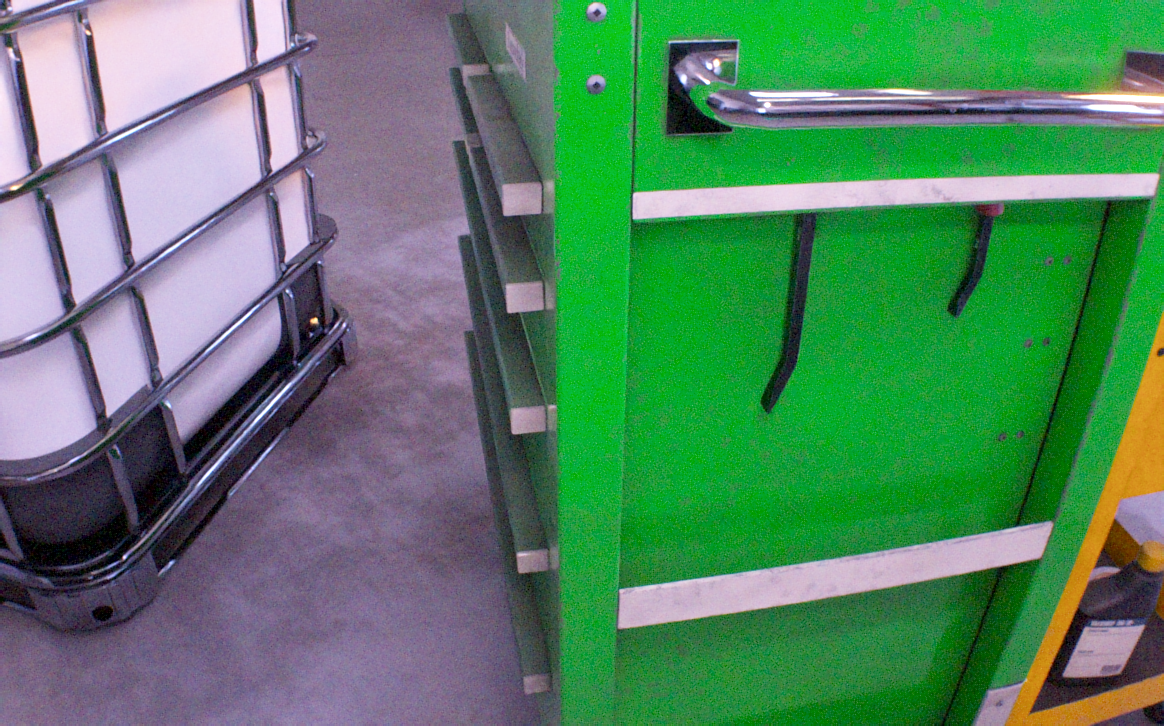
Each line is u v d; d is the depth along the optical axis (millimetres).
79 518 1358
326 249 1944
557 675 831
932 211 696
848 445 797
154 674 1337
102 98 1230
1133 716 1231
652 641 879
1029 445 840
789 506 821
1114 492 863
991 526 886
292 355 1914
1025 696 1018
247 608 1471
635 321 700
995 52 585
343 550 1600
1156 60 601
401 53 5133
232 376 1719
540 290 682
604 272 619
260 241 1751
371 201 3077
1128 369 749
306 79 4645
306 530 1645
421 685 1341
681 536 816
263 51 1661
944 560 823
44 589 1355
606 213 598
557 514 719
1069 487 808
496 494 1142
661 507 795
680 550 824
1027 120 541
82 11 1165
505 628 1444
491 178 880
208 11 1475
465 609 1480
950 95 528
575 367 651
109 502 1400
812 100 513
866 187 619
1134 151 641
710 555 834
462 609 1480
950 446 821
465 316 2358
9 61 1055
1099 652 1116
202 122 1514
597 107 562
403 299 2443
